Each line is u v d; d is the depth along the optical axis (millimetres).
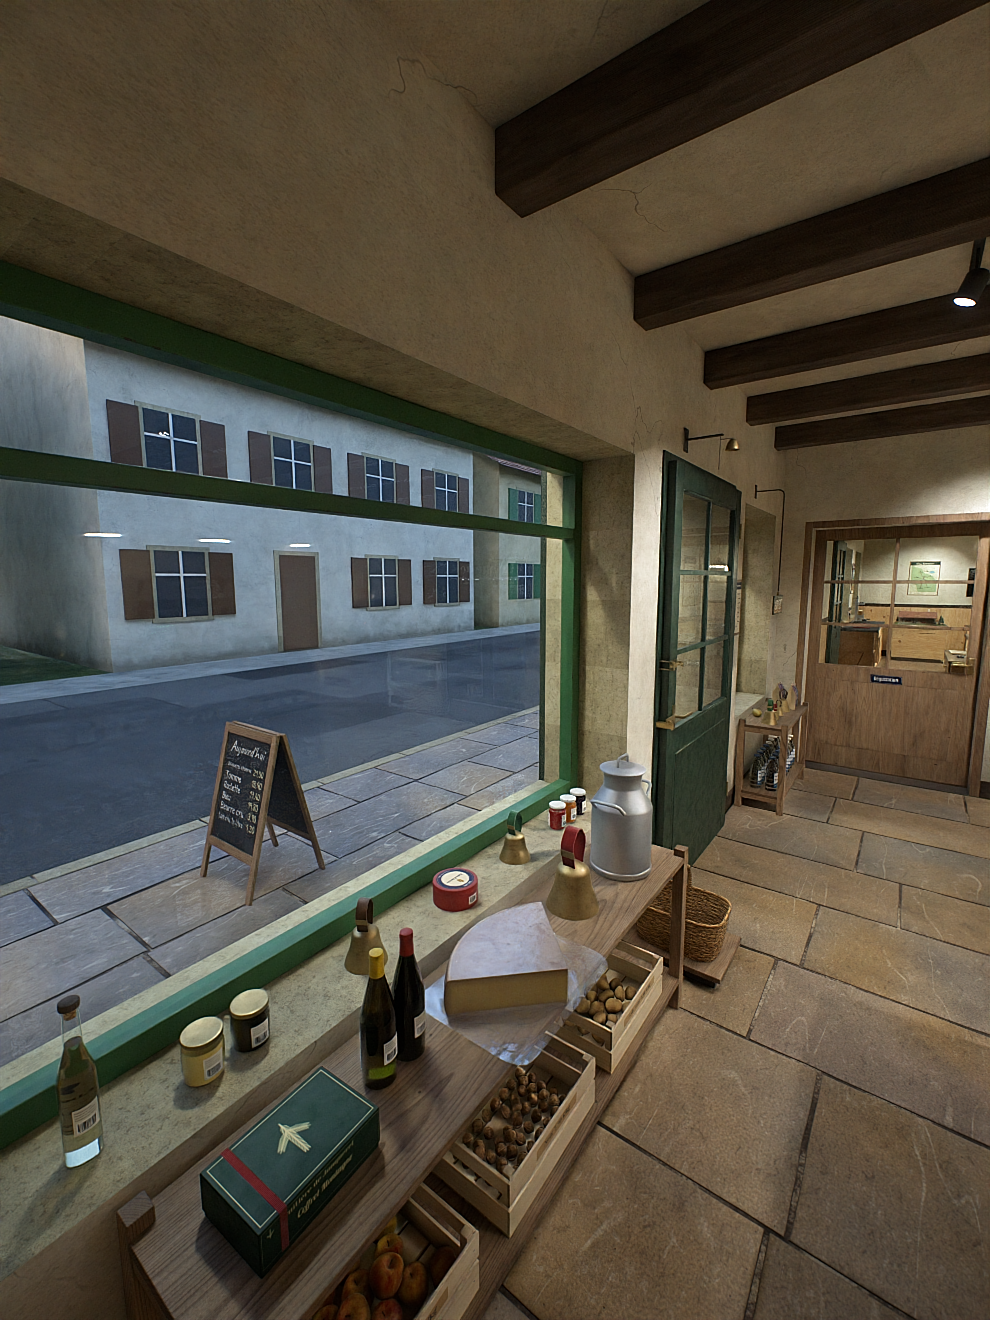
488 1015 1424
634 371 2403
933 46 1325
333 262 1185
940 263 2239
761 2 1158
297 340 1286
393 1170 1051
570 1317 1348
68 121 815
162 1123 1102
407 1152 1084
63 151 813
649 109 1311
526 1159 1430
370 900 1566
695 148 1637
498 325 1642
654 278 2281
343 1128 1044
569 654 2693
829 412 3665
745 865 3469
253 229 1043
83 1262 943
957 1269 1439
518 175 1530
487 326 1602
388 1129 1130
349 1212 982
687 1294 1391
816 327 2779
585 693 2742
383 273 1292
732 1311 1358
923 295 2492
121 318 1104
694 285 2193
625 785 2051
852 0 1071
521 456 2223
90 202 843
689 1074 2008
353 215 1216
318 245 1154
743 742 4289
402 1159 1071
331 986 1471
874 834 3885
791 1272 1434
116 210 870
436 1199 1339
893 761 5032
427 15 1249
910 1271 1435
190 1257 917
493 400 1721
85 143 833
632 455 2479
